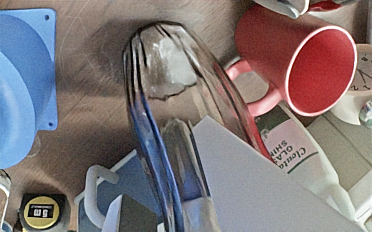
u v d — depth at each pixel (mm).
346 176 287
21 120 159
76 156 281
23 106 154
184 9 223
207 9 228
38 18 183
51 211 274
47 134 255
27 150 174
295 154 239
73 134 264
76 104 246
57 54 213
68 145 270
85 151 281
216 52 256
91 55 224
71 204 324
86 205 203
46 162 274
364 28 285
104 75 238
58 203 291
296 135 253
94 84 240
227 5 230
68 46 212
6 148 165
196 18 231
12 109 150
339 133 329
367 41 269
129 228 76
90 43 217
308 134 255
